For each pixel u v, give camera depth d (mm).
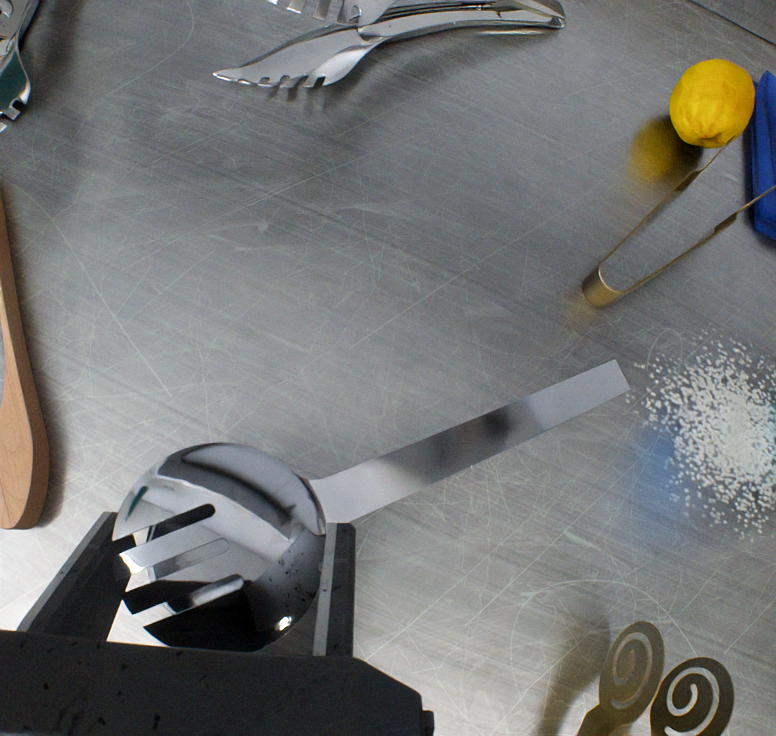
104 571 144
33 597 202
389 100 298
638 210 301
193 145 272
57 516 213
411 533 232
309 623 216
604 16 354
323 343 251
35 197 252
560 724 216
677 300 286
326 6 227
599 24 350
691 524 250
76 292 241
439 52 316
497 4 334
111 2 297
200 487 159
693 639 234
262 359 245
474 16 327
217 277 253
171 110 278
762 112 337
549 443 252
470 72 314
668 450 259
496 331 264
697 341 280
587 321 273
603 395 239
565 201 294
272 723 89
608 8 358
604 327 274
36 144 261
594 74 331
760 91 342
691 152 324
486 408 252
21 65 263
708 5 375
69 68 278
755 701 229
